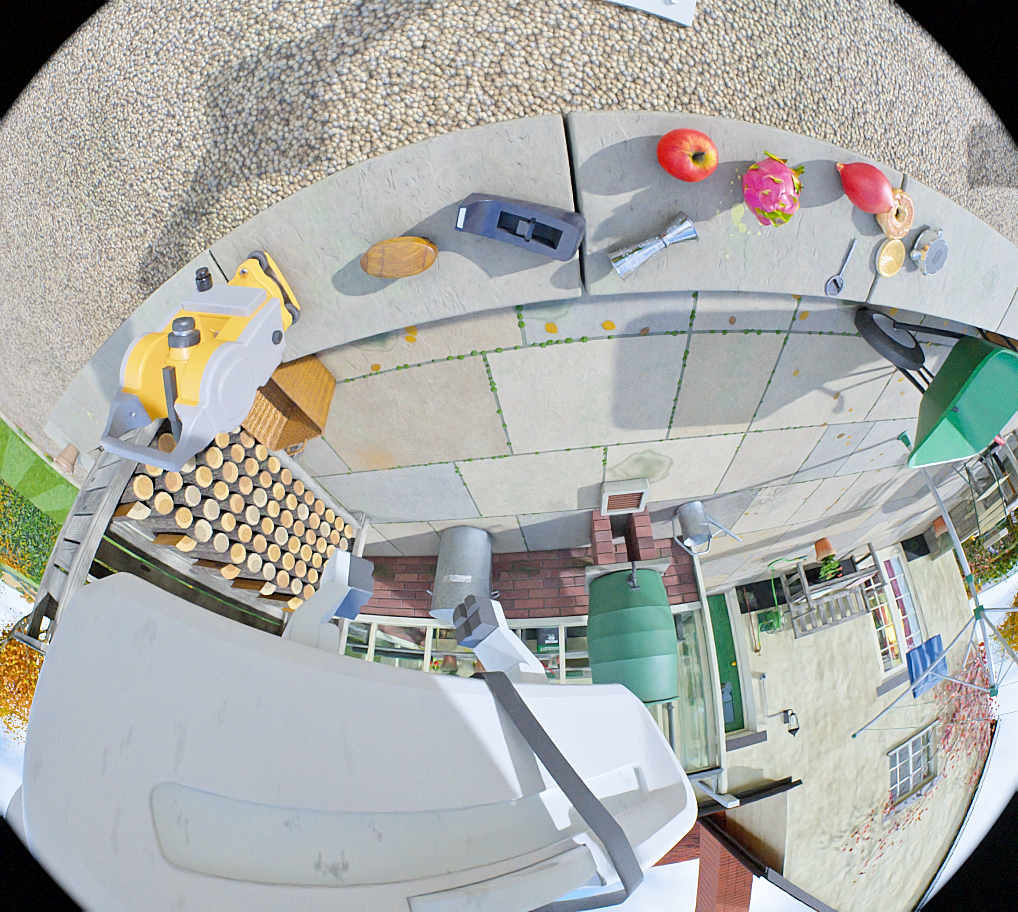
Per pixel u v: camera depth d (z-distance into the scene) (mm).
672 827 61
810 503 2043
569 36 345
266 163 533
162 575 1099
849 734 2122
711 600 4078
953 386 466
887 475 1711
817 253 321
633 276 415
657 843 54
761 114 392
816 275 349
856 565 3248
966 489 1922
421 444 1605
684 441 1532
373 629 2494
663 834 57
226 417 305
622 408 1380
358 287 435
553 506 2050
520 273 425
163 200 512
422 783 55
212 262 364
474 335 1123
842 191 231
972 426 598
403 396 1357
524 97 474
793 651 3090
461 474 1798
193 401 260
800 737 2414
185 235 626
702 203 314
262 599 1534
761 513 2148
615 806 74
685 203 319
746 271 377
